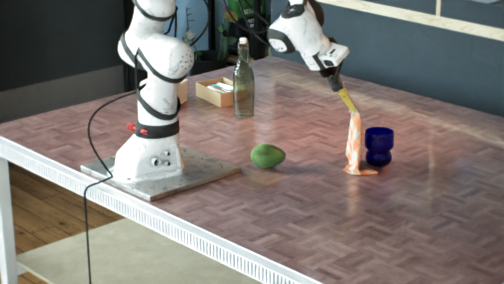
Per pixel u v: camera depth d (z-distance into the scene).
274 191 2.911
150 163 2.956
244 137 3.337
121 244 3.713
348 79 3.945
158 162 2.959
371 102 3.674
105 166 2.936
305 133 3.369
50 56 5.603
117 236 3.777
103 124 3.468
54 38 5.593
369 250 2.552
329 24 4.394
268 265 2.487
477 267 2.461
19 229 4.409
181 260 3.590
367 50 4.268
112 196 2.896
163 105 2.942
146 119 2.961
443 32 3.959
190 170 3.022
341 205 2.815
